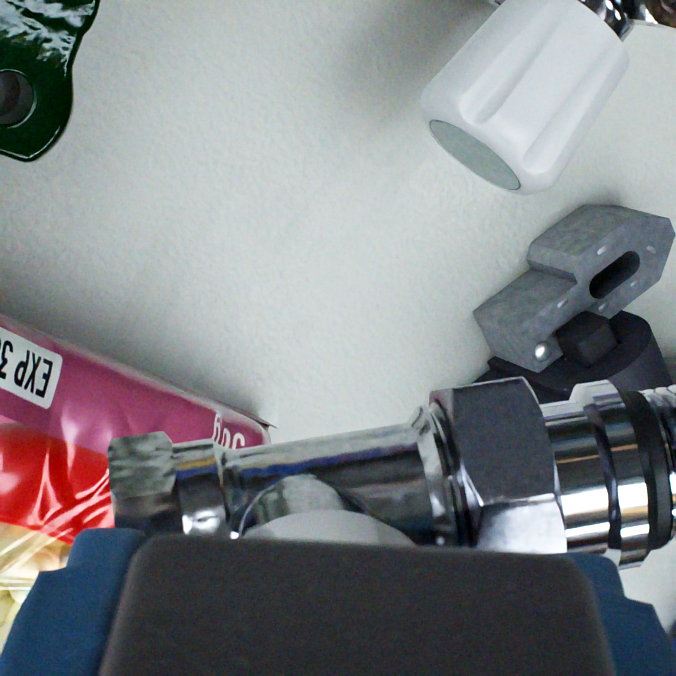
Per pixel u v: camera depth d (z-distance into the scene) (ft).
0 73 1.201
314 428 1.390
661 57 1.479
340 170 1.350
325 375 1.384
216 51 1.278
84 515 1.136
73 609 0.543
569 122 1.168
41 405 1.122
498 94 1.152
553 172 1.170
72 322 1.269
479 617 0.360
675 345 1.557
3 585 1.125
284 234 1.339
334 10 1.317
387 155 1.368
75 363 1.139
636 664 0.528
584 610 0.367
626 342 1.387
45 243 1.246
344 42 1.327
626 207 1.483
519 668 0.340
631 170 1.489
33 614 0.540
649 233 1.428
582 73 1.160
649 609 0.568
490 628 0.355
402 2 1.344
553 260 1.423
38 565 1.132
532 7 1.169
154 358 1.308
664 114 1.494
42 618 0.537
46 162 1.232
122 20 1.237
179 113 1.274
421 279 1.409
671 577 1.618
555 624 0.358
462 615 0.360
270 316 1.348
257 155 1.313
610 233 1.408
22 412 1.111
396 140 1.369
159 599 0.360
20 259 1.239
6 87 1.206
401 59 1.355
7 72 1.204
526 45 1.160
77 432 1.134
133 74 1.250
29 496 1.125
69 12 1.135
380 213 1.376
